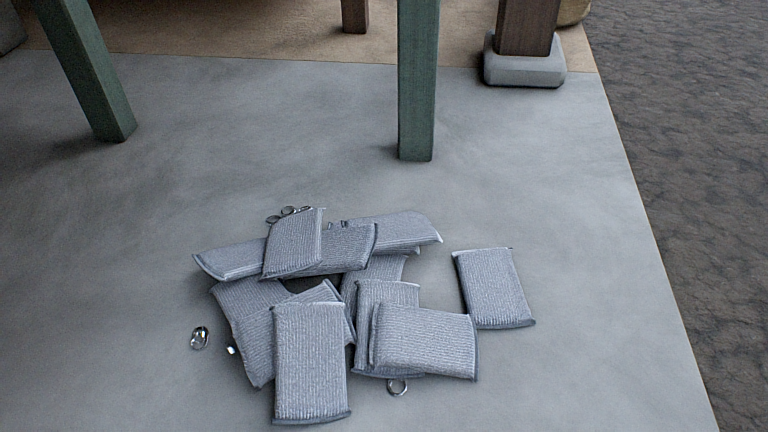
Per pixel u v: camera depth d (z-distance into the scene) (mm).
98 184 893
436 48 772
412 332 614
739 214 801
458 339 622
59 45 855
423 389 601
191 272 741
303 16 1399
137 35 1337
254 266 685
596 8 1392
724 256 740
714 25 1296
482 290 686
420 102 834
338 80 1137
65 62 876
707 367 614
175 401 598
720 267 725
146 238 794
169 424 578
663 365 615
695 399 583
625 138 955
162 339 660
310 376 574
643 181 865
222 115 1045
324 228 800
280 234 715
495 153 928
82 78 894
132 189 881
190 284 725
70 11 819
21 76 1190
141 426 577
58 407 596
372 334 612
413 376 605
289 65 1195
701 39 1241
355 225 738
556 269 727
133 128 1005
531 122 998
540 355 629
